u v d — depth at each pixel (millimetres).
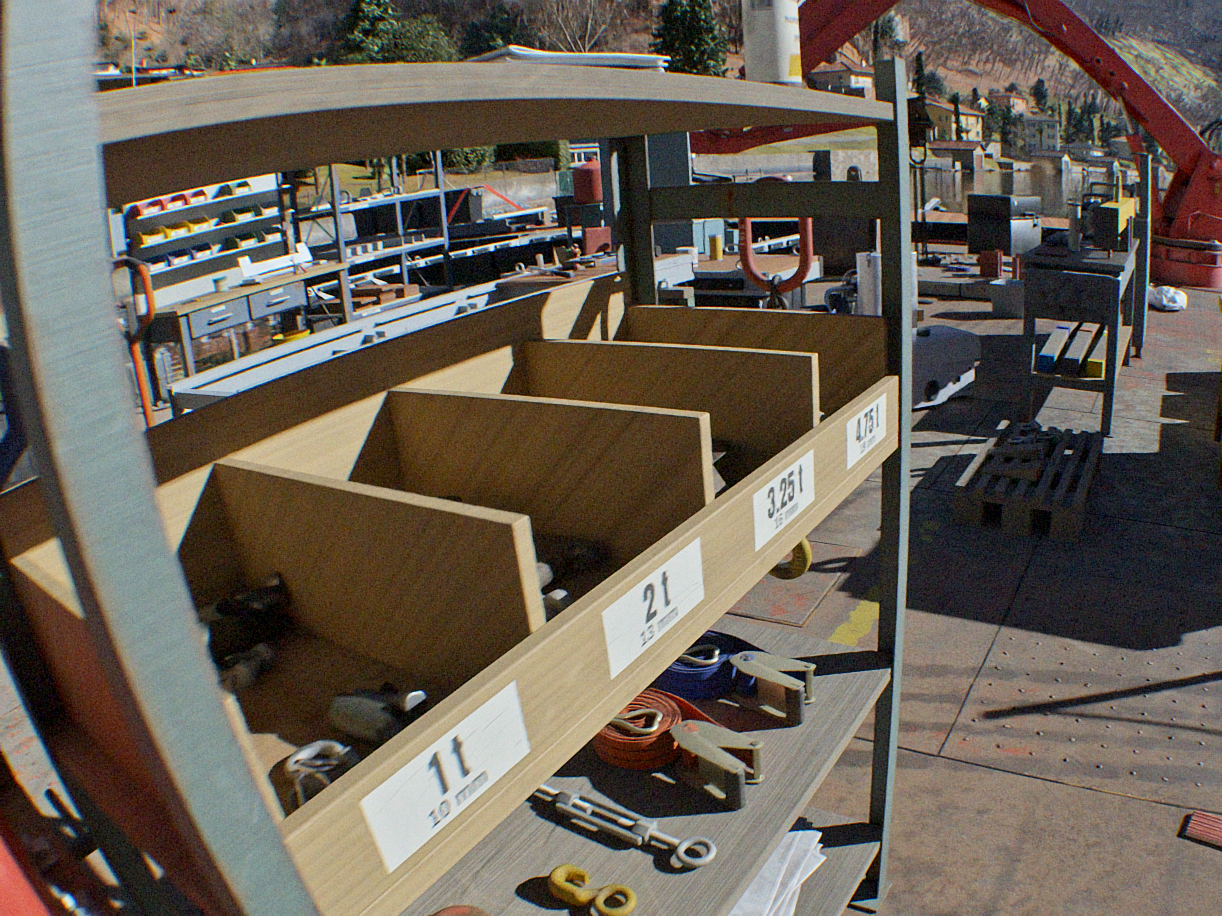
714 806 1003
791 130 7521
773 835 952
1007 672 2111
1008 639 2252
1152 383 4570
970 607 2422
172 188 536
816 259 5145
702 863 899
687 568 678
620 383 992
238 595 666
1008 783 1732
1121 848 1509
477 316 959
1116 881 1432
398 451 887
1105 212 3281
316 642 684
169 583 294
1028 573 2585
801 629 2371
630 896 851
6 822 326
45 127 204
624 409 724
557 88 451
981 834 1601
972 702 2009
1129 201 4156
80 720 546
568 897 853
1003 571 2607
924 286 7309
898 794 1735
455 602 571
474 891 875
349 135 468
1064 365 3773
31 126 199
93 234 236
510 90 419
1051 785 1710
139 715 291
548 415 764
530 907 856
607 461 752
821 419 1039
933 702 2023
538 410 768
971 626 2328
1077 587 2483
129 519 273
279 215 5082
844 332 1076
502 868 910
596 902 843
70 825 644
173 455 643
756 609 2476
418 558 573
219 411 680
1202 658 2076
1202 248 7930
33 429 247
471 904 857
